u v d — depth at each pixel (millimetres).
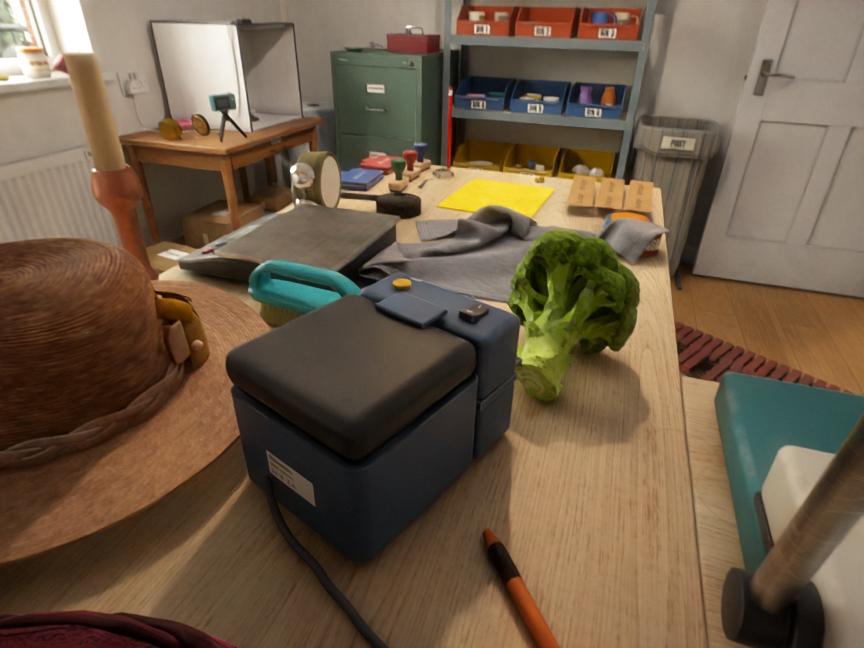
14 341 356
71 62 522
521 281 574
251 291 642
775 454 412
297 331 396
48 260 419
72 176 2038
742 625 263
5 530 353
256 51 2644
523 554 383
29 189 1897
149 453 408
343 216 861
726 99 2718
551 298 549
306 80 3372
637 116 2881
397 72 2544
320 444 340
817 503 217
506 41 2582
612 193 1114
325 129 3093
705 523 410
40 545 347
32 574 363
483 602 352
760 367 2088
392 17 3038
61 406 385
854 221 2634
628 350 621
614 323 571
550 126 3043
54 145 2026
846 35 2320
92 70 532
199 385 468
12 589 353
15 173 1841
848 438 201
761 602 260
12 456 382
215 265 747
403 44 2612
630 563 379
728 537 399
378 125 2696
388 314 420
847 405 467
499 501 425
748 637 264
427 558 379
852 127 2463
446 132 2875
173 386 457
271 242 759
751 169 2670
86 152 2066
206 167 2196
